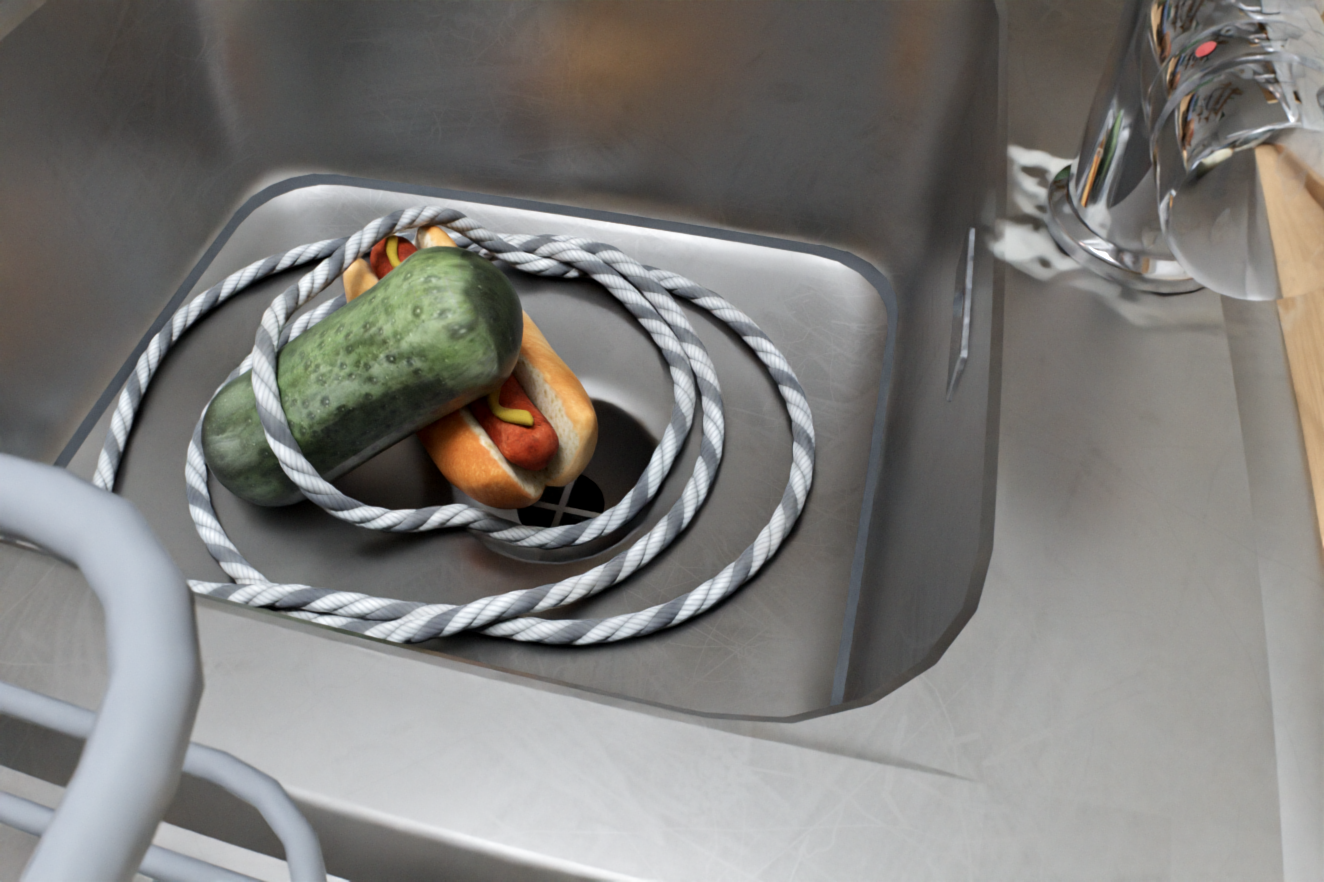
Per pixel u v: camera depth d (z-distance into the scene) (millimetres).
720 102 470
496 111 500
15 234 389
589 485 470
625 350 476
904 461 385
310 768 187
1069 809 182
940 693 197
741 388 462
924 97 432
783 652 381
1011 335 255
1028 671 199
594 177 515
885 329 477
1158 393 244
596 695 197
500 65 481
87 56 408
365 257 514
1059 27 351
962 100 409
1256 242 185
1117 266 264
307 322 475
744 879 175
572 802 184
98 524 73
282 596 376
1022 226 281
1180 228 187
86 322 438
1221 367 249
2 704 118
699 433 447
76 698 194
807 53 441
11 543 219
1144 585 211
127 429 438
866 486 421
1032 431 236
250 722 192
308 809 182
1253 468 229
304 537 413
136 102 444
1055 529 220
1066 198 277
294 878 106
